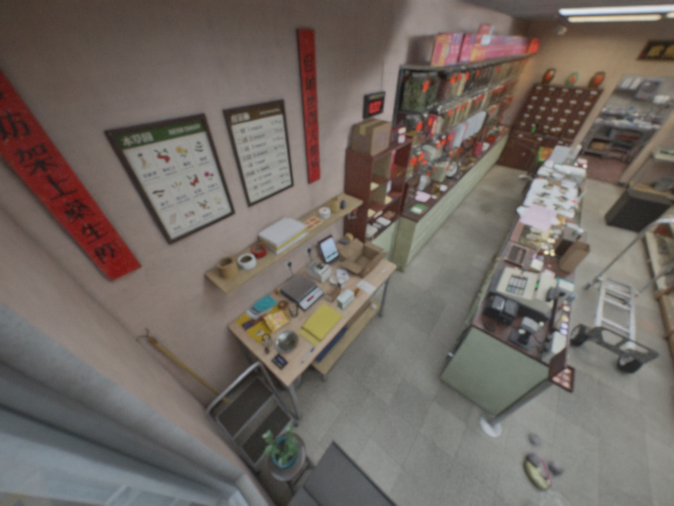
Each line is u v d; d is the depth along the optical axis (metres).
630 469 1.936
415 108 2.371
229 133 1.306
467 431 2.117
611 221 4.443
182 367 1.669
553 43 5.312
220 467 1.238
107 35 0.855
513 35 4.768
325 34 1.527
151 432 0.784
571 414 2.220
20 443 0.514
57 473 0.602
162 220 1.236
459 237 4.211
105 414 0.636
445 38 2.073
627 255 3.891
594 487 1.856
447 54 2.212
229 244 1.622
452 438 2.079
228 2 1.082
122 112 0.965
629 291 2.996
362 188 2.257
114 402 0.641
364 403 2.274
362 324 2.715
